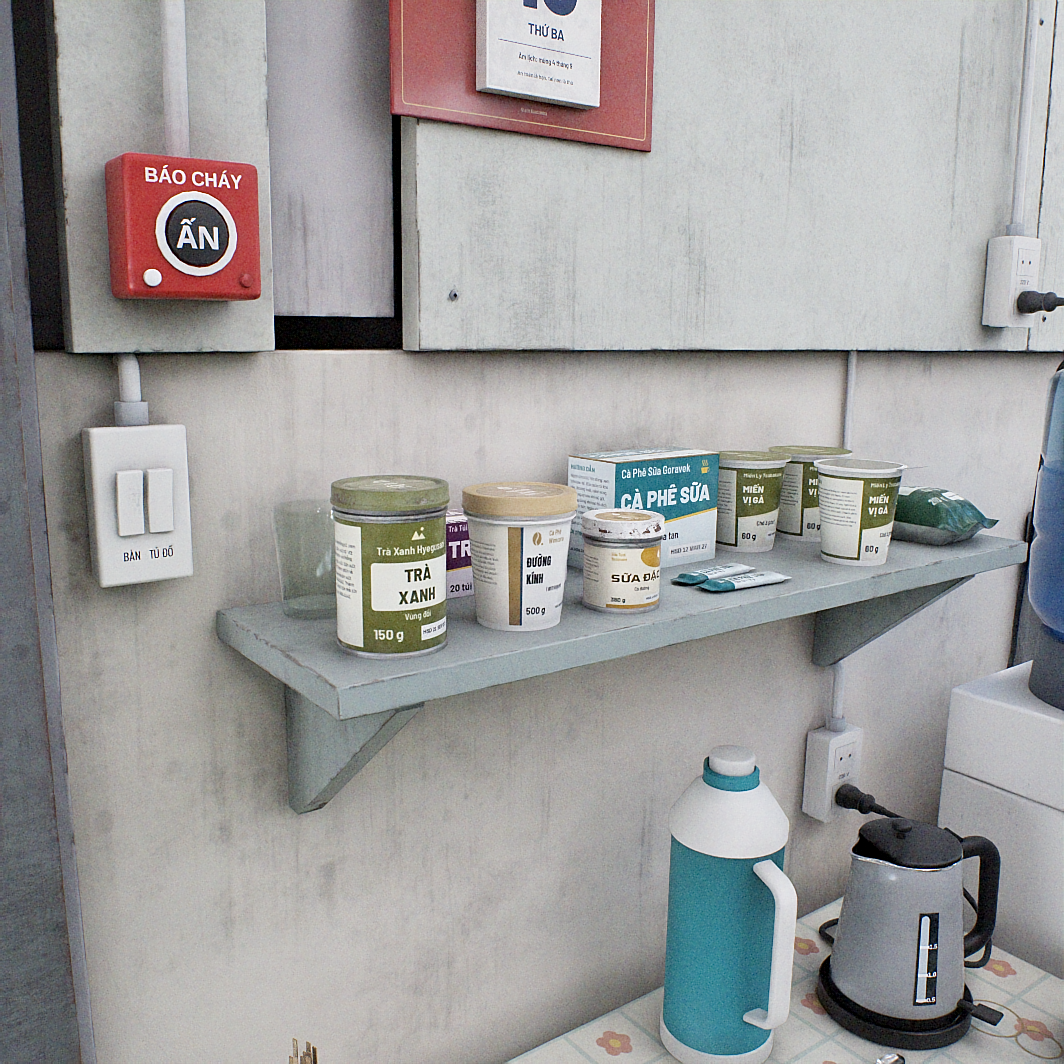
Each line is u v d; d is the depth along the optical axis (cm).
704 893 108.9
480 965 113.7
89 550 81.9
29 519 71.7
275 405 89.2
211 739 90.6
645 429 115.1
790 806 142.7
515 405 104.2
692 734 128.1
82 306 75.8
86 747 84.2
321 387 91.4
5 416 69.6
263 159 82.0
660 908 130.0
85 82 73.4
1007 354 157.1
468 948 112.2
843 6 118.8
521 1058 114.5
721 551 114.9
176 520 81.9
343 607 76.7
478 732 108.2
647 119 103.5
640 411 114.3
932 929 115.2
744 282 116.4
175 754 88.9
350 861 101.3
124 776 86.5
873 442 140.4
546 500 80.7
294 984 99.8
